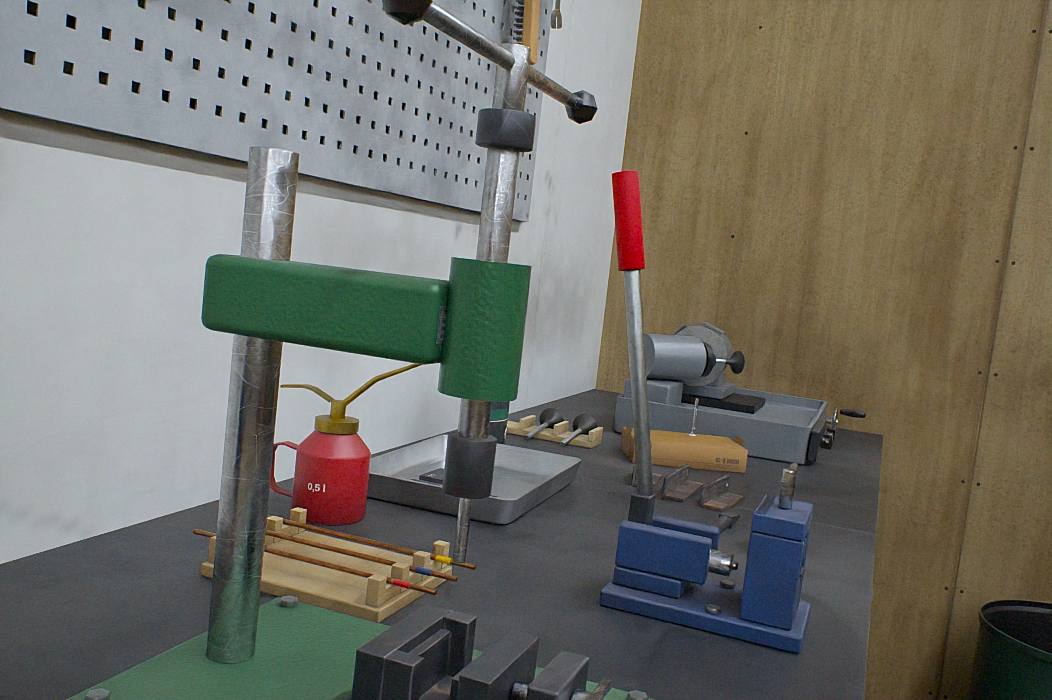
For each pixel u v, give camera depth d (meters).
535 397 2.045
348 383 1.318
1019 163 2.092
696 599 0.875
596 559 1.014
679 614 0.848
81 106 0.816
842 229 2.230
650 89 2.380
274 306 0.589
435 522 1.084
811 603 0.950
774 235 2.286
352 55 1.187
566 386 2.237
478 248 0.558
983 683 1.882
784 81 2.263
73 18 0.817
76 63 0.805
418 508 1.134
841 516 1.338
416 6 0.424
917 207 2.170
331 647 0.671
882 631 2.236
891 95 2.179
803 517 0.832
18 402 0.818
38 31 0.767
